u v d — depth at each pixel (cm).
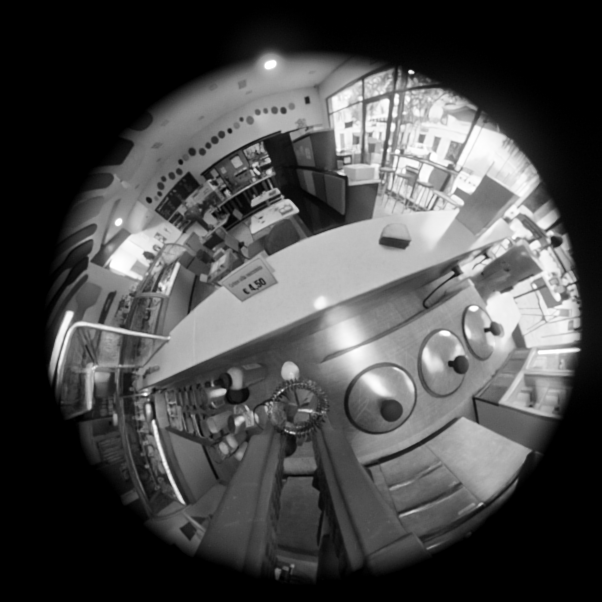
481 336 10.8
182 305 189.0
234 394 33.1
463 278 28.2
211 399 29.8
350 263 17.1
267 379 36.1
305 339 37.2
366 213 105.5
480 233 11.3
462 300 14.7
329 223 118.4
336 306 16.7
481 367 10.1
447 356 12.5
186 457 67.9
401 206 162.8
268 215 102.2
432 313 16.2
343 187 73.5
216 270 138.9
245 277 16.1
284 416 5.7
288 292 18.0
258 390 35.5
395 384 14.2
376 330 33.0
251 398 35.1
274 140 69.8
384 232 15.0
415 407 12.8
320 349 35.3
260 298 19.1
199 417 39.2
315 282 17.5
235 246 116.9
